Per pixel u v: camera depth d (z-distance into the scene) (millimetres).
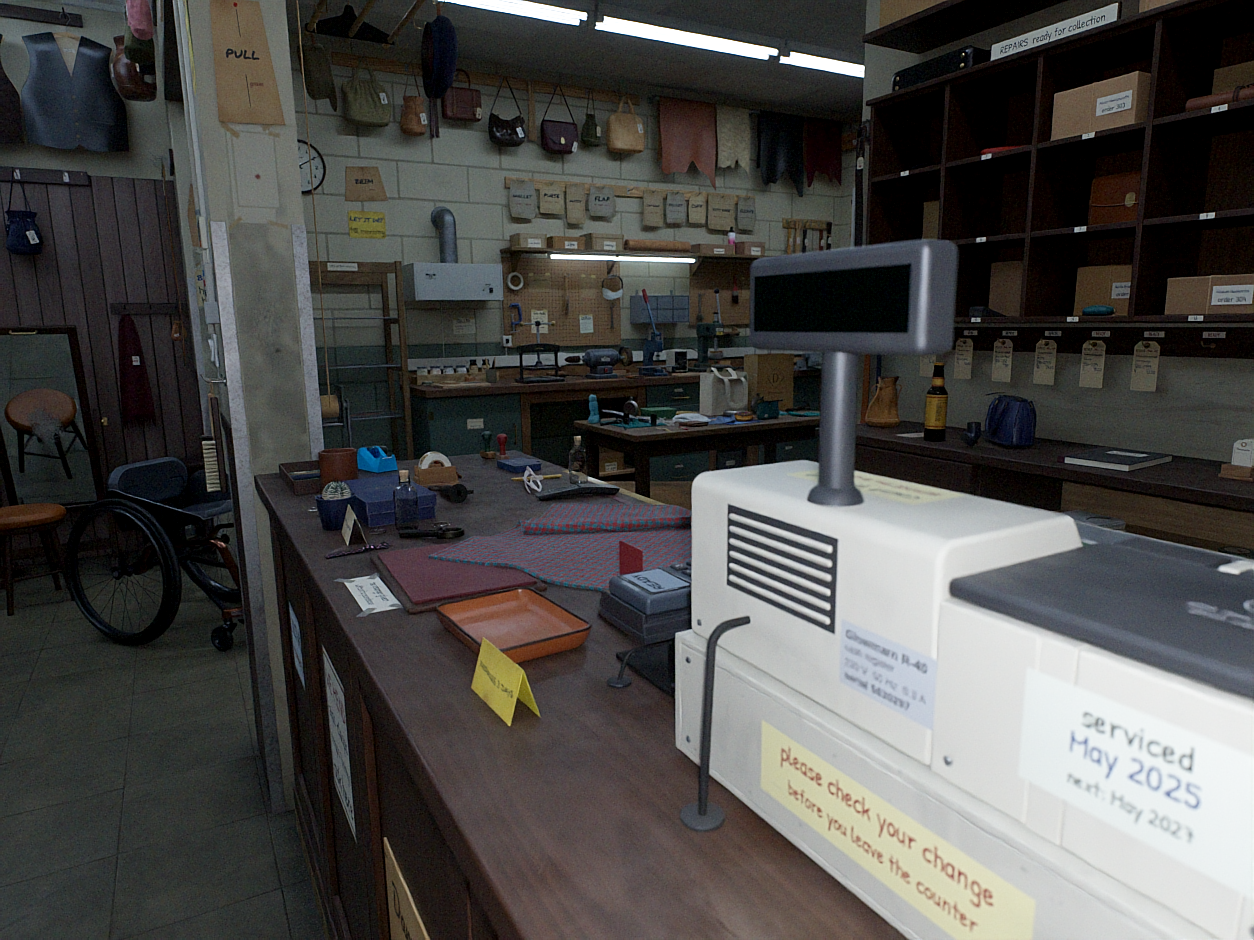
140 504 3200
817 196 6651
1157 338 2110
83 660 3128
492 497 1621
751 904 486
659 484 4658
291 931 1720
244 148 1860
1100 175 2206
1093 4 2184
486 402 4914
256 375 1945
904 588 436
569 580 1082
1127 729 337
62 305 4289
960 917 412
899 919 451
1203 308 1816
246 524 1983
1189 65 1874
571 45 4895
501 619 946
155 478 3444
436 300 5238
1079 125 2010
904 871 443
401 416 4858
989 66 2162
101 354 4406
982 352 2592
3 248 4132
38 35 4002
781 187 6459
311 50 3341
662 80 5637
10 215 4025
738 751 573
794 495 528
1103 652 350
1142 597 379
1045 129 2089
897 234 2664
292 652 1872
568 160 5547
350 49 4780
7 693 2855
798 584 512
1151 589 390
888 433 2577
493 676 745
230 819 2111
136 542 4626
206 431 4178
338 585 1089
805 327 497
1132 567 424
